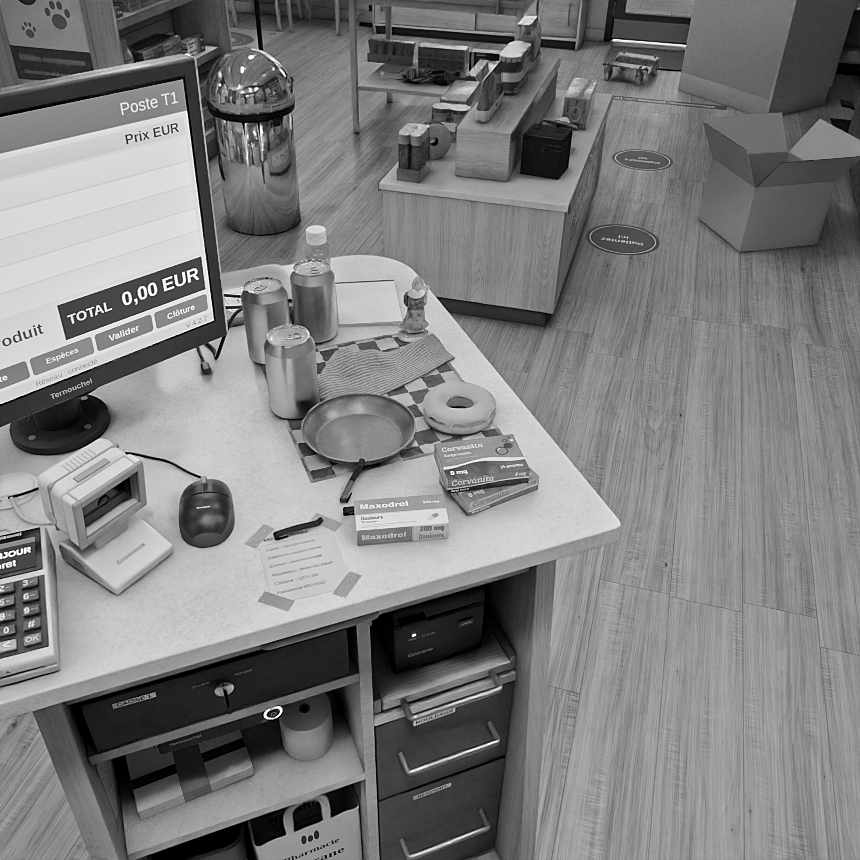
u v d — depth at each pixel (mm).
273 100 3653
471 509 1004
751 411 2932
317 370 1251
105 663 837
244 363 1265
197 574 931
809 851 1728
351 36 4822
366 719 1232
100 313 935
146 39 4311
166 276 970
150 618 882
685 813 1788
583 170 3283
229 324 1222
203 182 944
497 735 1340
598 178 4306
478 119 3139
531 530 992
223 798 1275
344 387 1200
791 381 3082
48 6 3737
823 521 2500
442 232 3214
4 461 1079
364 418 1151
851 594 2277
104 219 883
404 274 1497
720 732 1942
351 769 1315
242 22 7410
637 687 2035
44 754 1877
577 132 3634
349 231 4046
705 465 2698
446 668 1273
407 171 3145
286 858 1437
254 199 3888
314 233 1350
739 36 5442
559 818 1776
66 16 3741
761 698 2015
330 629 1033
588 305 3507
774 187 3756
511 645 1305
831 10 5276
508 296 3294
